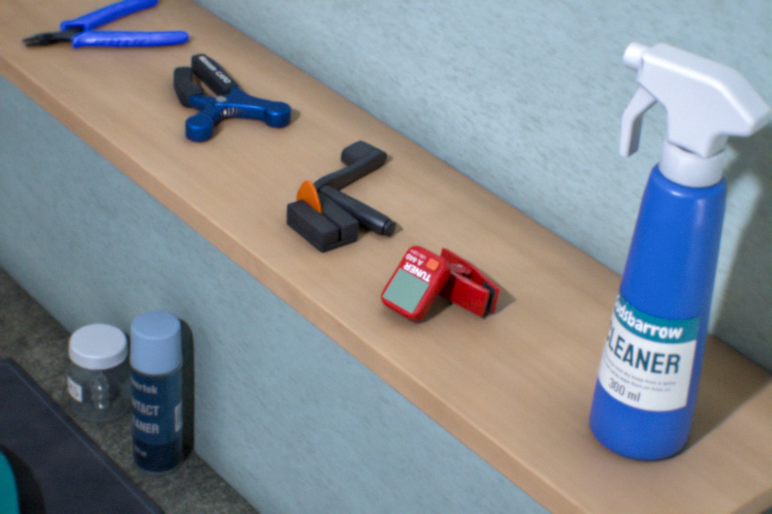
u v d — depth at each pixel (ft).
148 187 3.861
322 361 4.705
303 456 4.963
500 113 3.760
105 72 4.234
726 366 3.349
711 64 2.728
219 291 5.048
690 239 2.818
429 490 4.481
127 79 4.209
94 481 5.333
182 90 4.086
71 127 4.084
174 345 5.144
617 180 3.528
